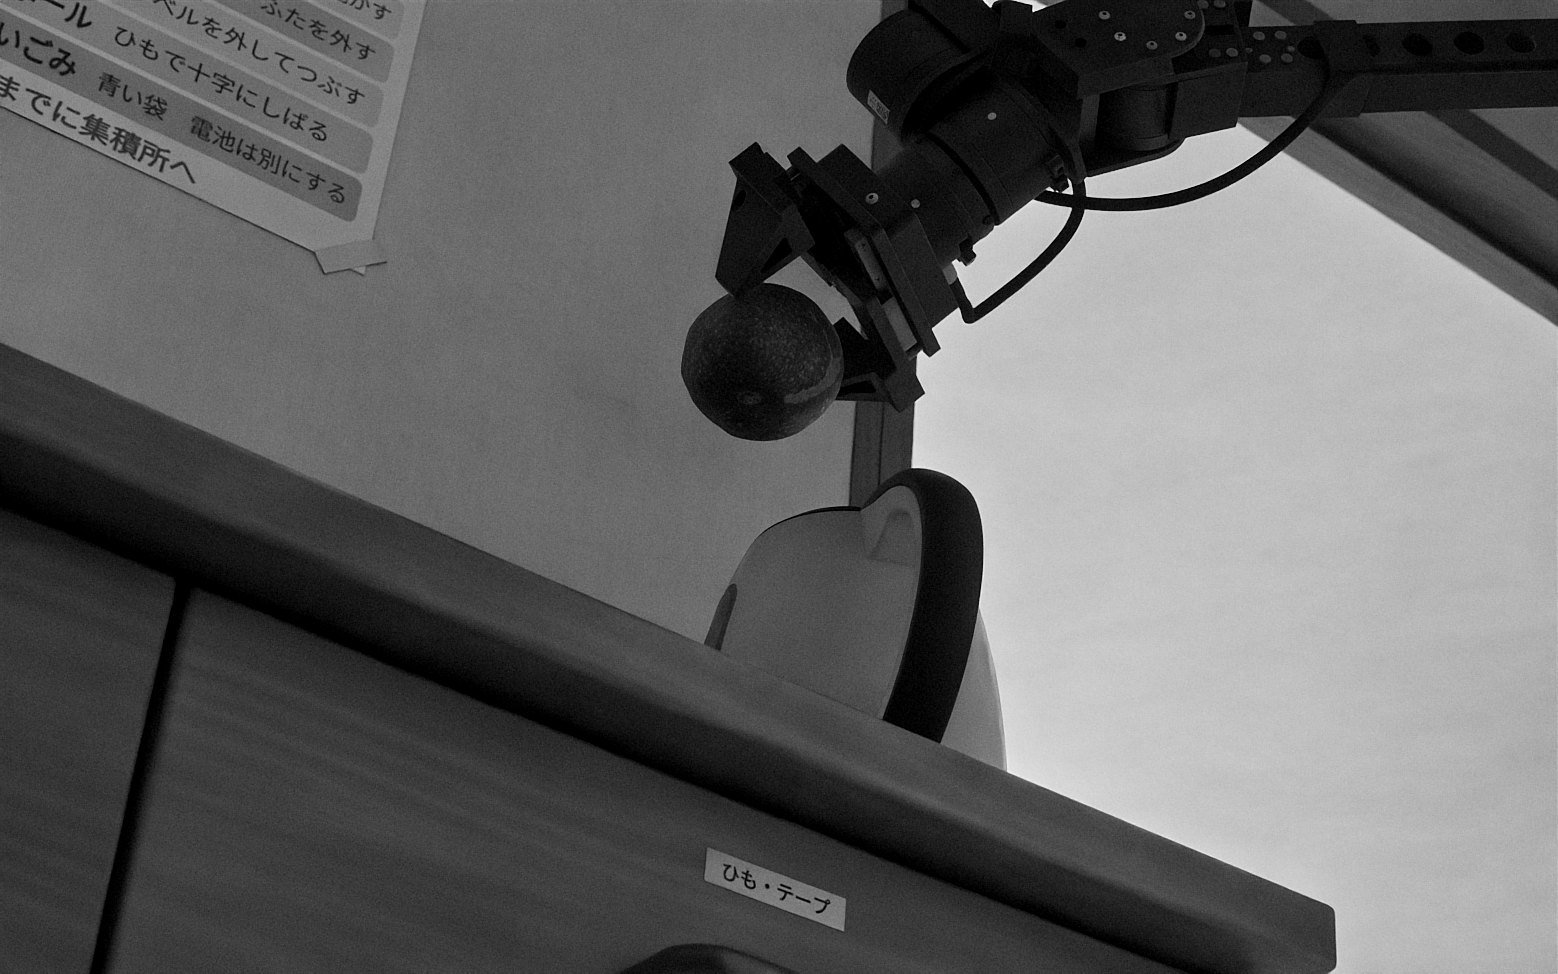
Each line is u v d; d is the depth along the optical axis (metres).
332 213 1.486
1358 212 3.110
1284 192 3.090
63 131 1.391
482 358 1.509
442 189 1.549
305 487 0.787
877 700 1.051
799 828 0.891
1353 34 1.219
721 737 0.854
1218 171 3.068
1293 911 0.981
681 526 1.546
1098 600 3.892
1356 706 4.110
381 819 0.789
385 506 1.417
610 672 0.829
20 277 1.333
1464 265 2.531
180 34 1.474
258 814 0.763
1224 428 3.504
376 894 0.775
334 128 1.516
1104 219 3.158
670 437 1.573
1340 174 2.433
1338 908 4.742
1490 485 3.572
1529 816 4.394
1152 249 3.199
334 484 1.402
